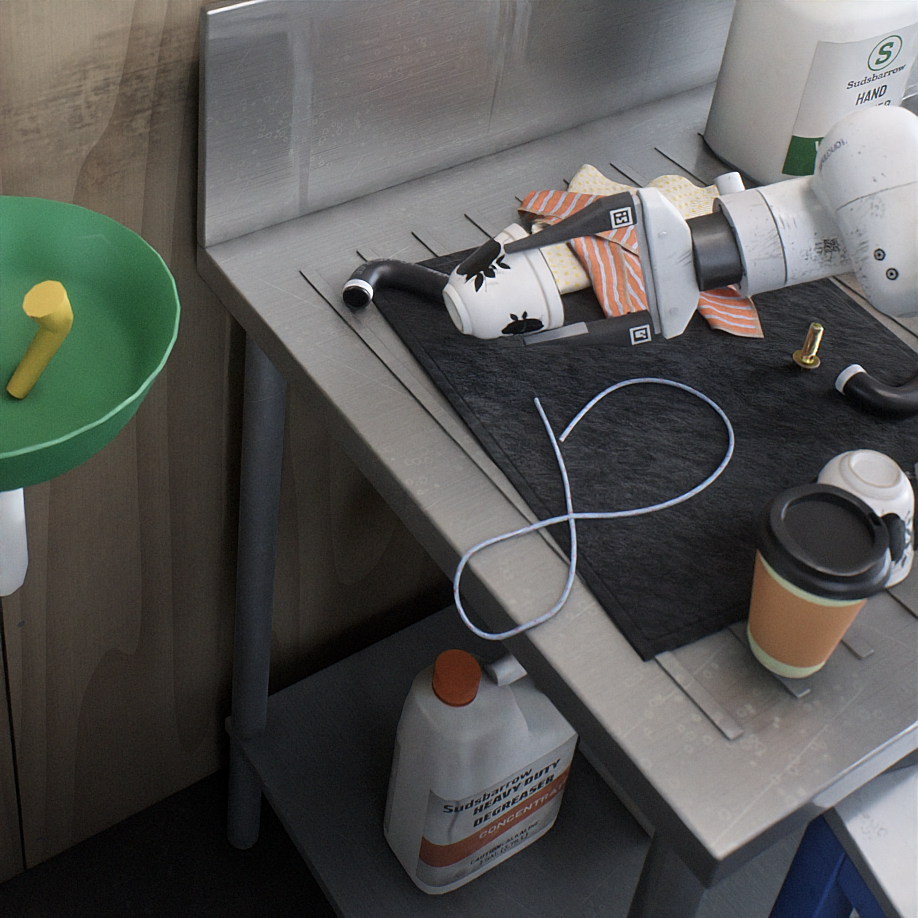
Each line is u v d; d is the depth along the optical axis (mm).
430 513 1006
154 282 1012
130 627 1537
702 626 929
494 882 1465
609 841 1508
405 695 1647
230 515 1533
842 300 1222
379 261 1201
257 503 1386
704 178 1374
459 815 1370
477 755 1333
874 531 854
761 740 865
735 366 1145
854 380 1105
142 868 1682
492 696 1349
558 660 907
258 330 1186
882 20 1267
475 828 1398
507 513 1009
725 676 903
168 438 1418
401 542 1742
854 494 878
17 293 1072
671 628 927
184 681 1642
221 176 1218
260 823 1735
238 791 1645
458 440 1064
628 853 1498
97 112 1170
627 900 1455
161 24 1161
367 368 1130
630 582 957
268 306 1189
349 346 1151
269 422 1329
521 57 1348
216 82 1163
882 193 934
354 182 1310
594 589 951
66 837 1672
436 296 1184
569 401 1102
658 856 909
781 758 856
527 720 1401
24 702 1504
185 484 1467
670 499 1021
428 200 1328
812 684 900
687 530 998
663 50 1459
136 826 1725
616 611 936
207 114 1175
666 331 1056
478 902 1447
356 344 1154
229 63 1161
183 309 1338
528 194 1302
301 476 1566
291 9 1167
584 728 891
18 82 1115
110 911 1638
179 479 1458
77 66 1137
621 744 860
